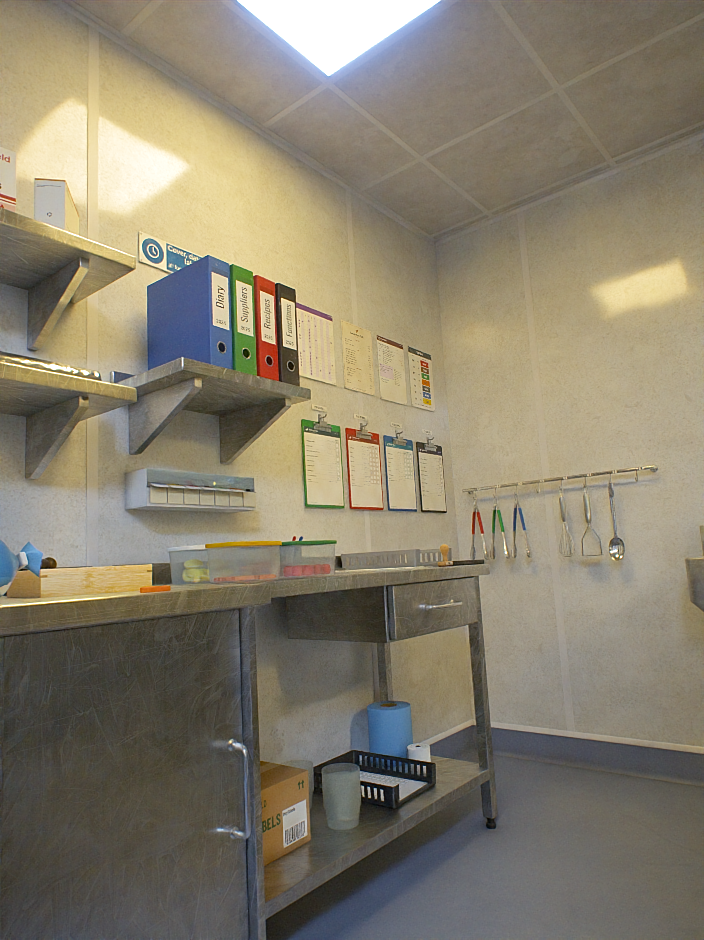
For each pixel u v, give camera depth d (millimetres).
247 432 2051
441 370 3353
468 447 3258
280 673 2214
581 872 1880
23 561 1005
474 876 1893
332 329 2679
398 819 1839
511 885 1829
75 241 1495
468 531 3223
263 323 1905
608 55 2224
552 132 2620
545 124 2568
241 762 1264
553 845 2064
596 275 2909
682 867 1875
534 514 3011
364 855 1689
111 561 1785
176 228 2116
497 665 3073
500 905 1728
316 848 1680
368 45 2129
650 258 2766
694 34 2151
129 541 1835
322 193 2757
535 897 1758
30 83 1782
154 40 2056
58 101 1842
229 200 2321
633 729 2671
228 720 1253
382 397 2895
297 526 2373
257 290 1904
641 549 2703
